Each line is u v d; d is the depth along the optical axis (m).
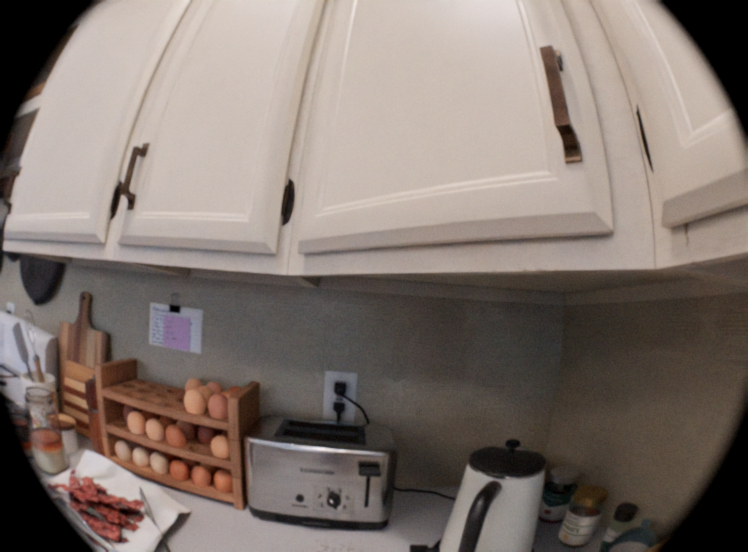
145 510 0.415
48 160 0.462
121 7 0.506
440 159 0.327
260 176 0.478
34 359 0.563
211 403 0.585
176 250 0.482
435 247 0.338
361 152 0.401
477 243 0.309
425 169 0.338
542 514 0.544
